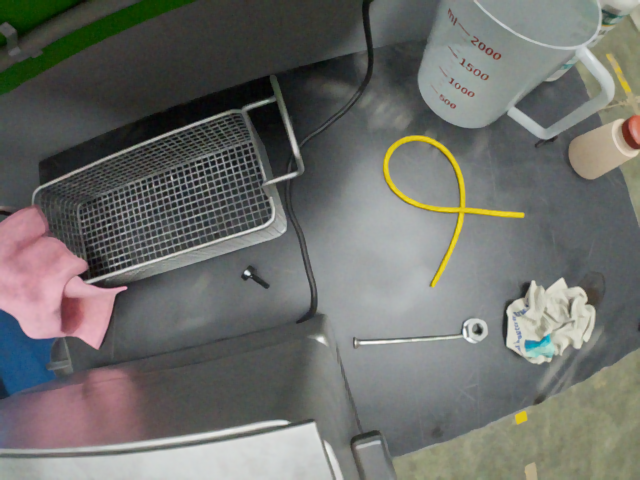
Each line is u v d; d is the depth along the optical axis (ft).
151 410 0.470
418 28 1.359
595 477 3.556
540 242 1.275
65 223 1.351
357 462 0.508
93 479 0.321
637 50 4.489
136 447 0.340
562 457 3.651
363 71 1.401
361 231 1.306
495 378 1.206
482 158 1.332
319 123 1.372
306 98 1.390
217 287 1.293
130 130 1.400
